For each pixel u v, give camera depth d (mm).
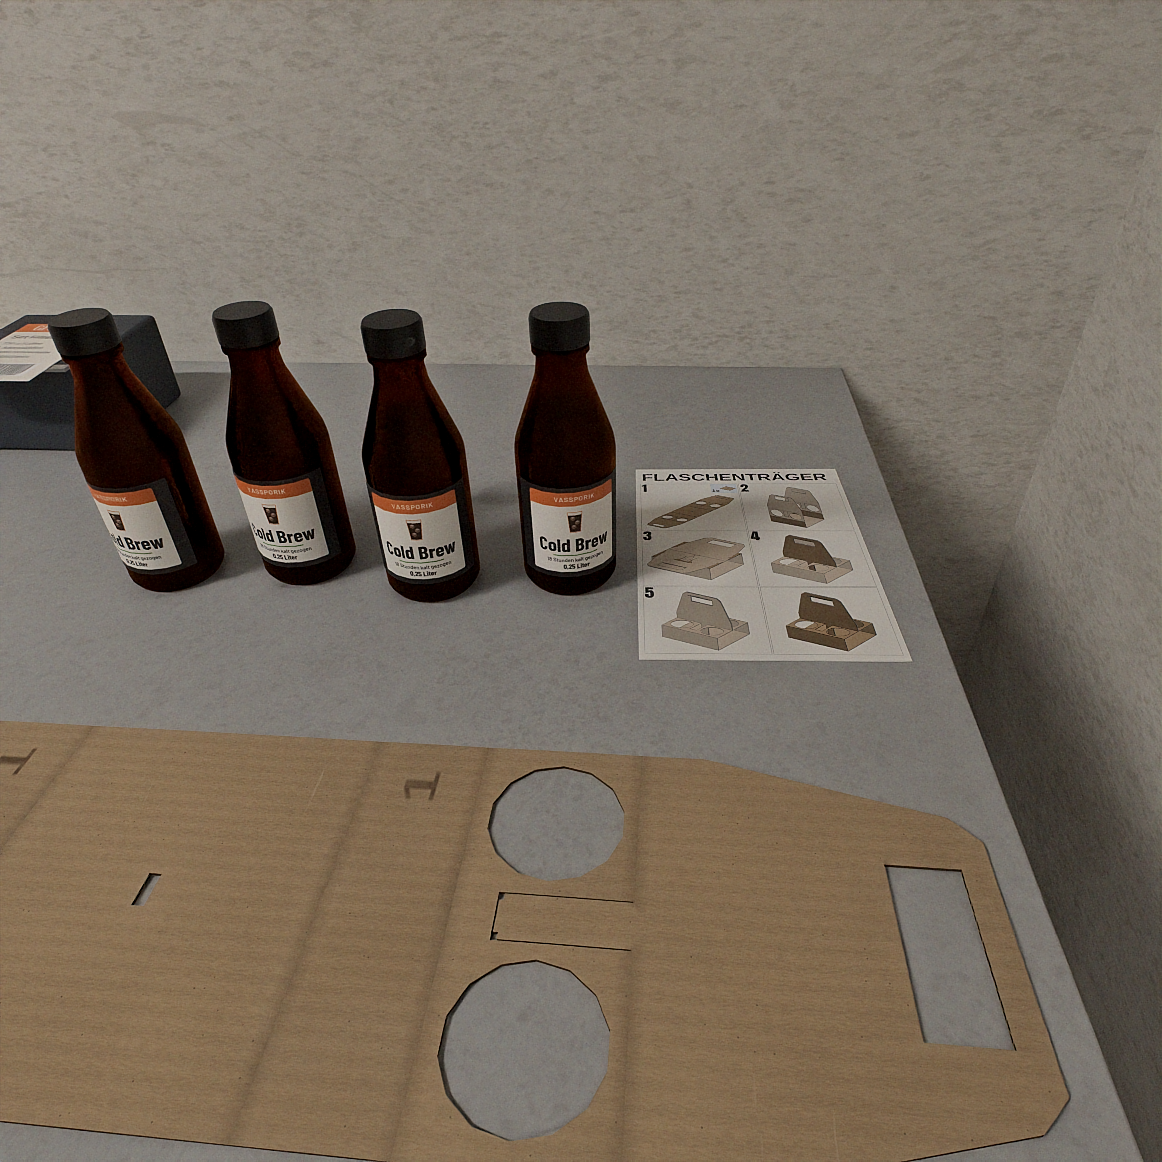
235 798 384
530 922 331
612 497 475
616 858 353
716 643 462
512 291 746
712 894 338
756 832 361
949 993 306
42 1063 294
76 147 706
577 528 468
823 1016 298
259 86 664
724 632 469
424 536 467
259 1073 289
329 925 332
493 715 424
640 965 315
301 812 377
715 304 735
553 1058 292
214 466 644
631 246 712
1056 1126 270
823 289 718
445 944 325
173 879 351
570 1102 280
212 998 310
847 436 652
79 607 507
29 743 416
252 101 671
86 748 412
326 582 519
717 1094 279
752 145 656
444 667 454
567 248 718
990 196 661
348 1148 270
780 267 710
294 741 411
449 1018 304
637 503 581
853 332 738
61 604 510
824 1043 291
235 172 706
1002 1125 269
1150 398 615
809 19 602
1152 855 592
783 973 311
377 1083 285
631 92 641
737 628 472
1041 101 619
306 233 732
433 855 357
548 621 483
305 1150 270
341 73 653
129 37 652
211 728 423
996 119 629
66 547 560
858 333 738
